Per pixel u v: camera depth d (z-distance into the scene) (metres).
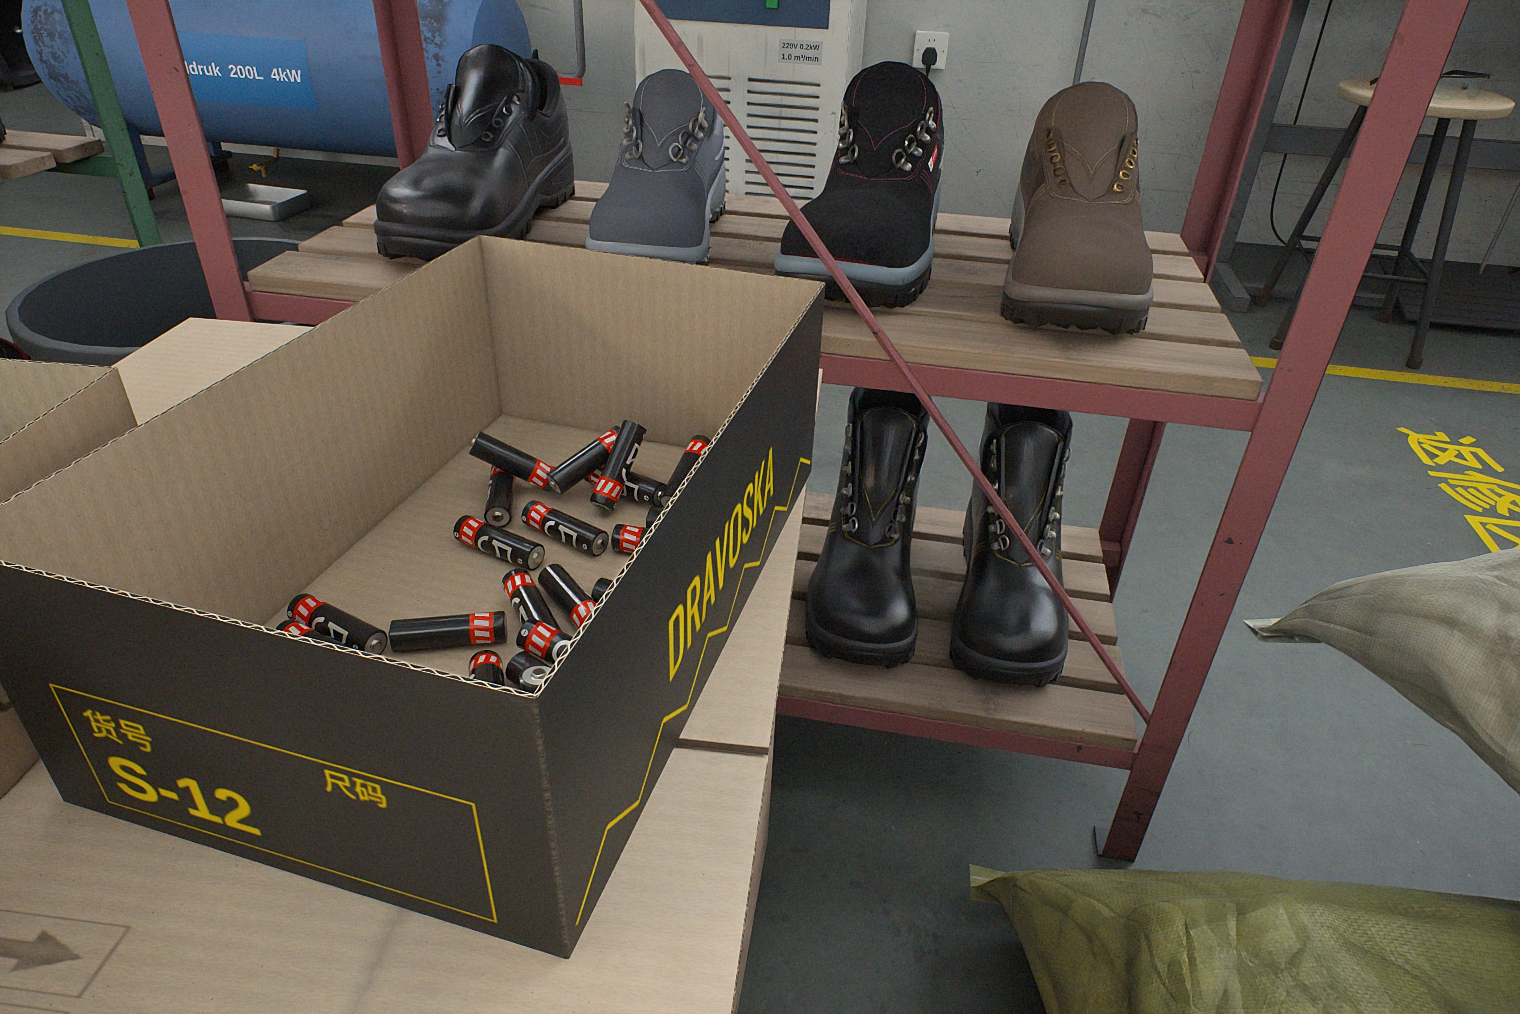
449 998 0.302
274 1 2.288
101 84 1.087
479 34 2.273
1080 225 0.728
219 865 0.339
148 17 0.687
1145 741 0.875
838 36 2.157
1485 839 1.001
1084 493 1.542
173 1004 0.298
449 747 0.271
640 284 0.542
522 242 0.550
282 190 2.631
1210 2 2.391
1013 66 2.547
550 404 0.603
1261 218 2.633
